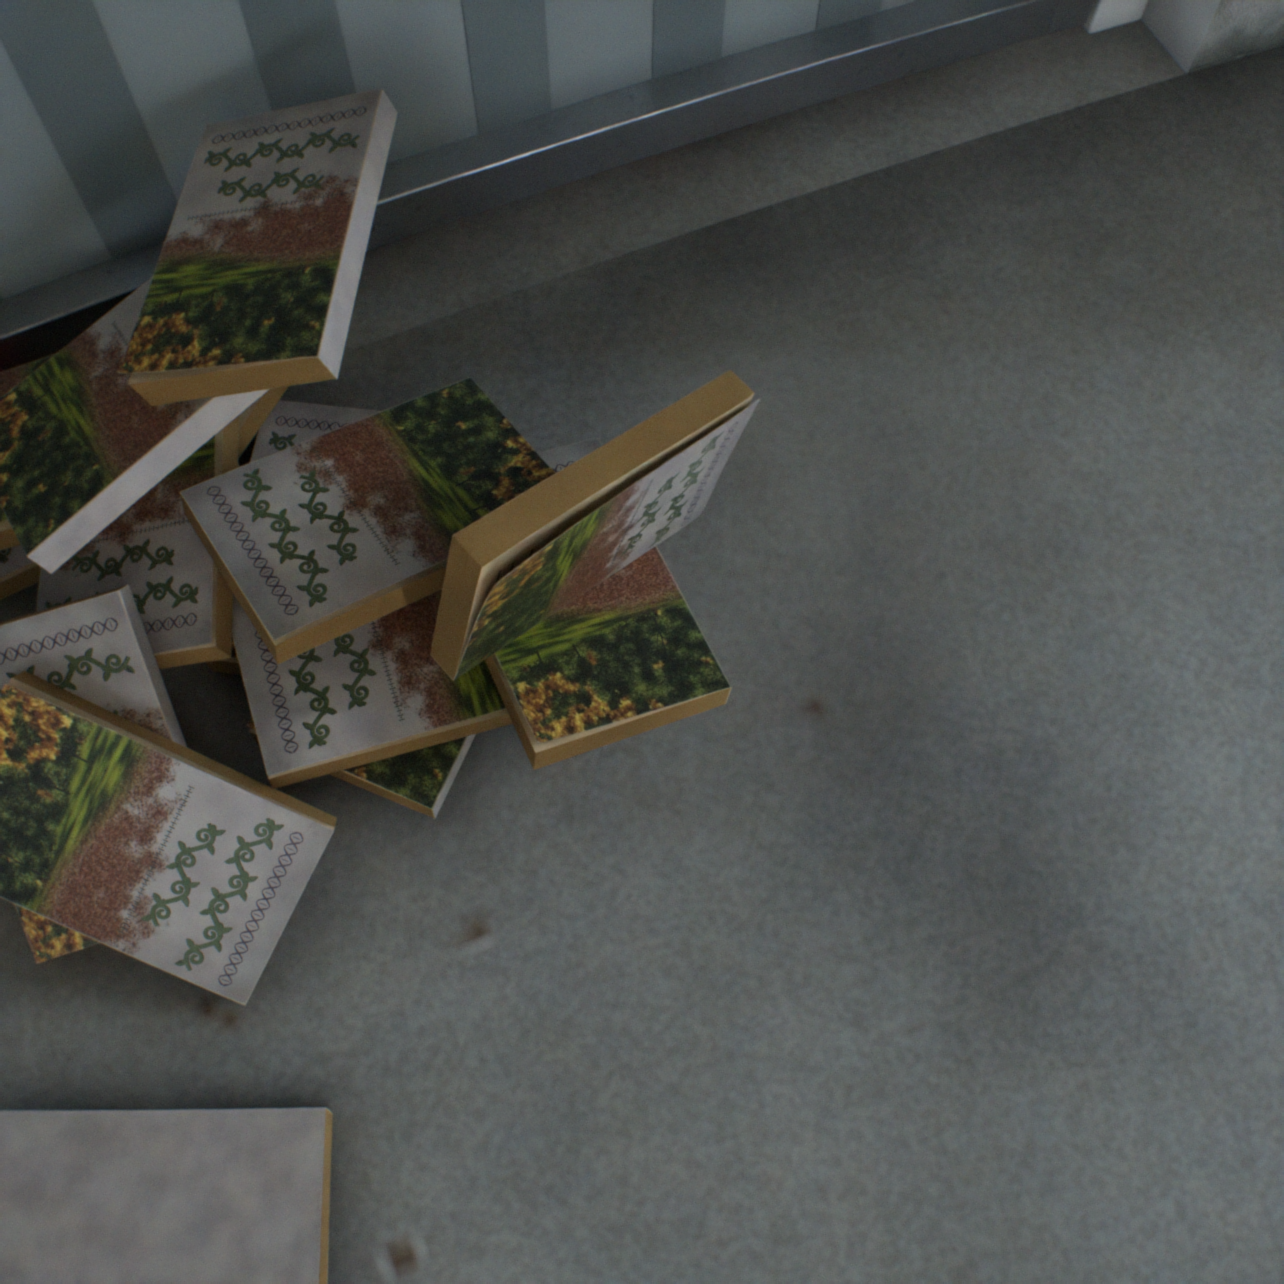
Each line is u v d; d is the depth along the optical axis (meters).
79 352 0.691
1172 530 0.802
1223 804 0.735
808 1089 0.676
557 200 0.895
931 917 0.710
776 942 0.705
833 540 0.797
